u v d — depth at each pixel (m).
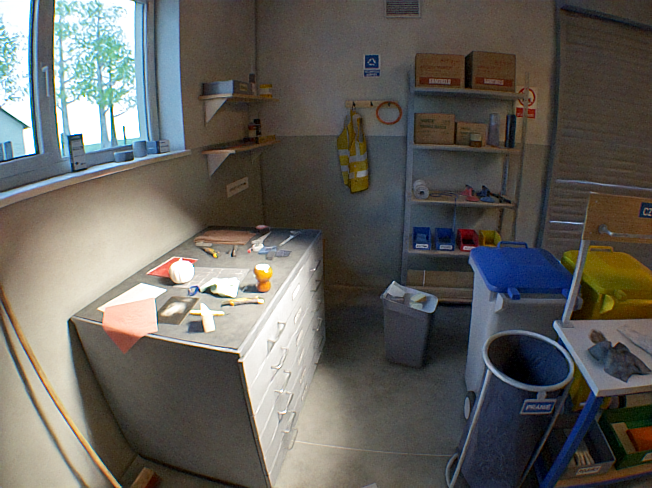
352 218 3.198
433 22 2.520
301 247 1.872
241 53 2.549
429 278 3.105
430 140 2.536
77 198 1.192
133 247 1.563
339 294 3.265
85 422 1.172
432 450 1.602
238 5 2.370
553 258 1.695
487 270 1.594
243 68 2.620
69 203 1.151
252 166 2.991
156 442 1.332
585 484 1.100
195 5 1.822
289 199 3.232
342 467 1.525
